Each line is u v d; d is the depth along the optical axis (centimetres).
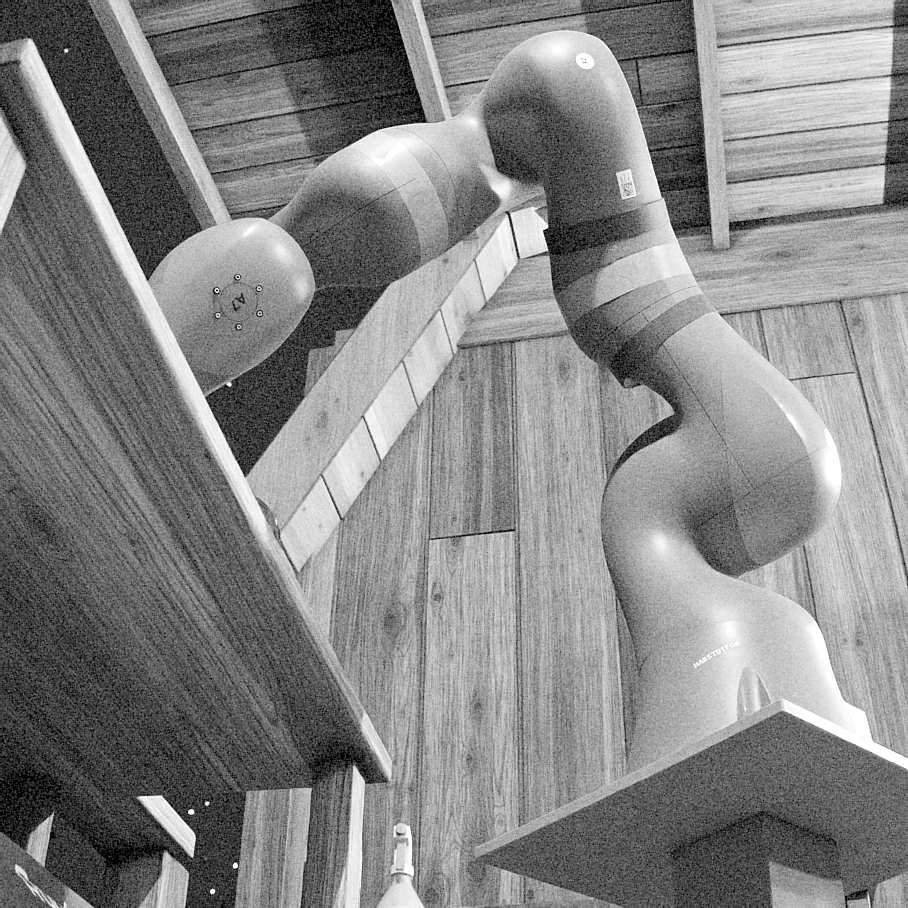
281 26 267.5
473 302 310.1
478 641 256.6
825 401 277.1
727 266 309.0
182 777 122.7
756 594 112.4
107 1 249.6
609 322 125.6
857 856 107.3
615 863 107.5
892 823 102.1
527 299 315.1
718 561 123.3
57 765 121.7
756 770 94.3
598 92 122.7
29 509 90.9
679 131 293.2
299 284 117.1
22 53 63.5
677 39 271.1
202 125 290.0
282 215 126.9
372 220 119.9
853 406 274.7
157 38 268.9
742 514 120.2
